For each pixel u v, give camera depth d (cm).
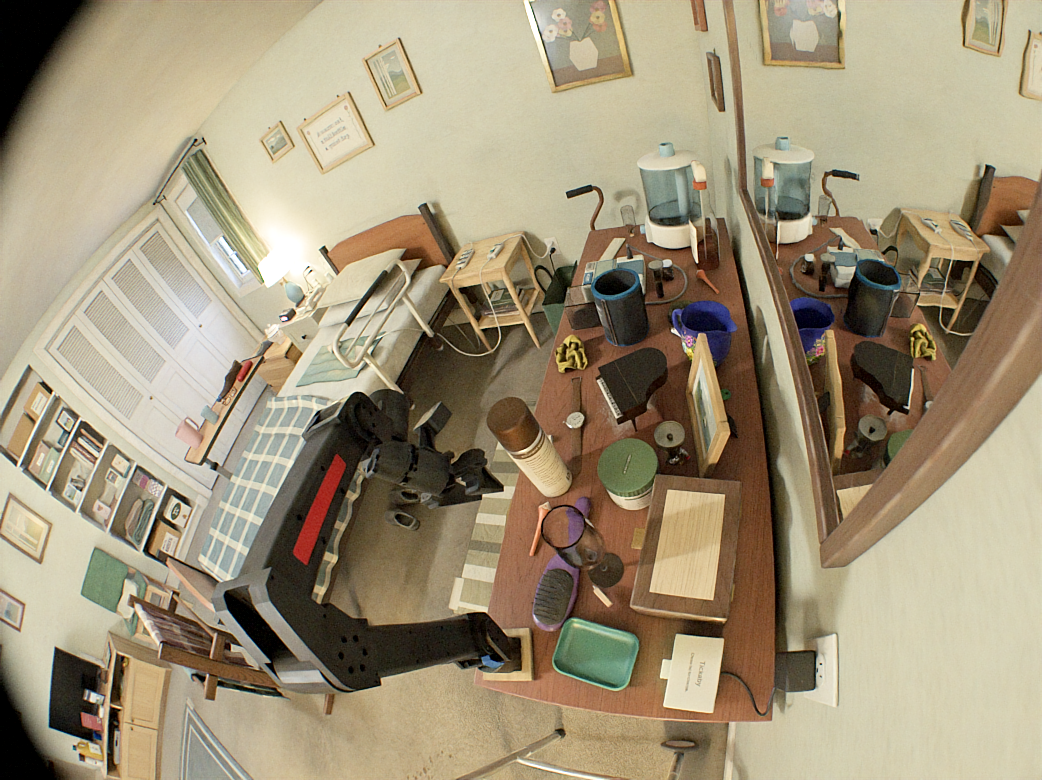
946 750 9.2
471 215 190.8
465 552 156.8
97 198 59.1
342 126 140.1
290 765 96.2
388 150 155.9
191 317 207.6
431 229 187.6
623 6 100.6
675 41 111.3
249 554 20.0
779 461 61.7
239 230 175.8
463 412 207.2
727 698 43.1
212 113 110.3
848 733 20.4
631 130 147.6
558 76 127.8
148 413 168.7
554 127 148.9
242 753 95.9
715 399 54.7
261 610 16.4
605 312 79.3
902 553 18.8
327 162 156.6
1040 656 6.2
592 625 52.1
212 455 233.1
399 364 170.6
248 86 105.6
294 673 18.1
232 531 116.9
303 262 218.0
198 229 184.1
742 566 54.1
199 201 163.1
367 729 110.9
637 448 61.4
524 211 187.8
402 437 44.2
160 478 175.5
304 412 149.5
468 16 103.0
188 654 62.5
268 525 22.2
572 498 67.3
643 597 47.0
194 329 212.1
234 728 105.1
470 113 142.6
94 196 55.0
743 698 42.6
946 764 8.7
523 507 68.1
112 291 124.8
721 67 72.2
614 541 61.0
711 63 83.7
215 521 122.1
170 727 95.5
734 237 109.3
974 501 12.3
